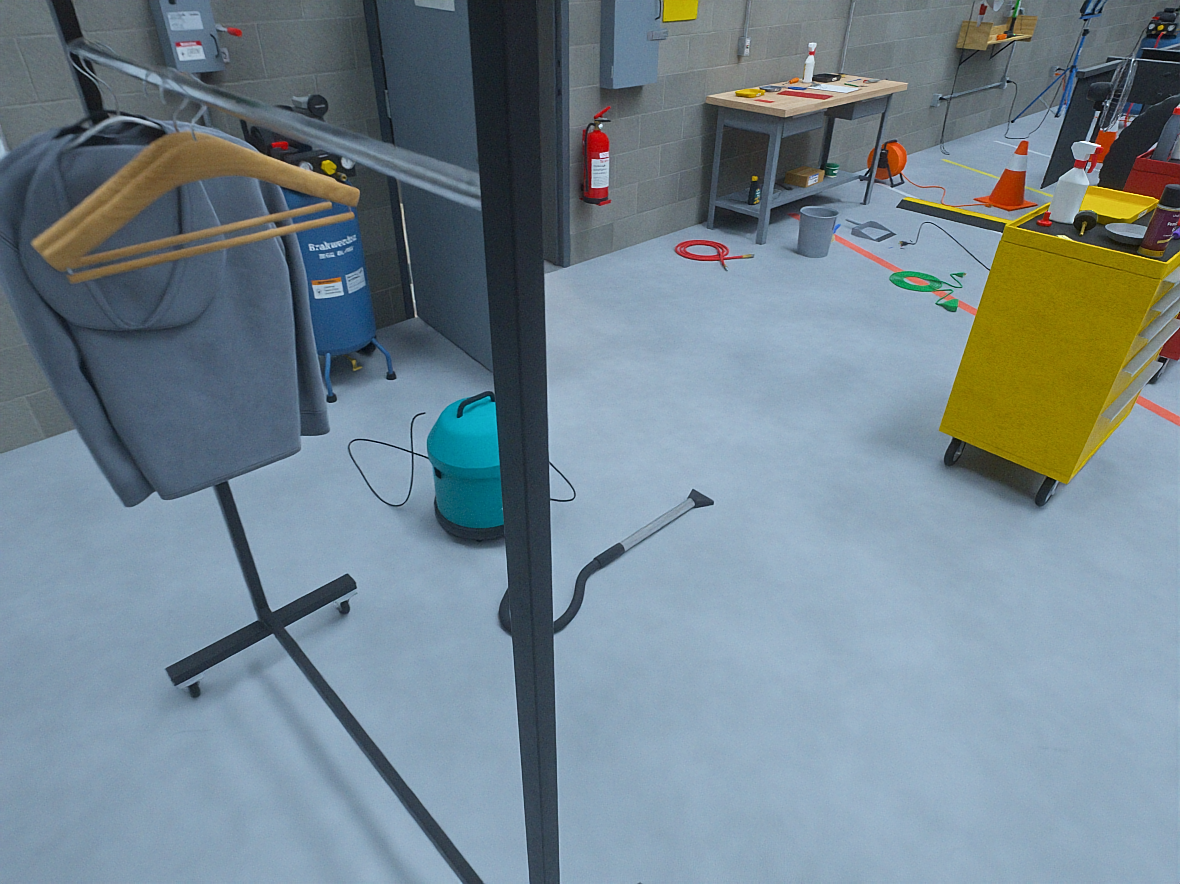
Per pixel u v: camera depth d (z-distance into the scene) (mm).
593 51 4125
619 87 4216
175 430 1501
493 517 2461
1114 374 2349
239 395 1557
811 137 5916
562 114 4158
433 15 2887
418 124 3286
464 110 2937
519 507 699
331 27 3149
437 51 2952
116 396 1401
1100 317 2318
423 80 3119
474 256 3278
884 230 5288
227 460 1602
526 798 994
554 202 4462
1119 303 2267
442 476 2411
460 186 579
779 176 5837
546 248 4708
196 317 1436
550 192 4479
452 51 2863
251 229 1435
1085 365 2400
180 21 2683
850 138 6318
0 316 2778
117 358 1379
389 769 1633
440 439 2370
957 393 2750
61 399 1347
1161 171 3142
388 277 3832
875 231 5272
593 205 4606
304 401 1707
